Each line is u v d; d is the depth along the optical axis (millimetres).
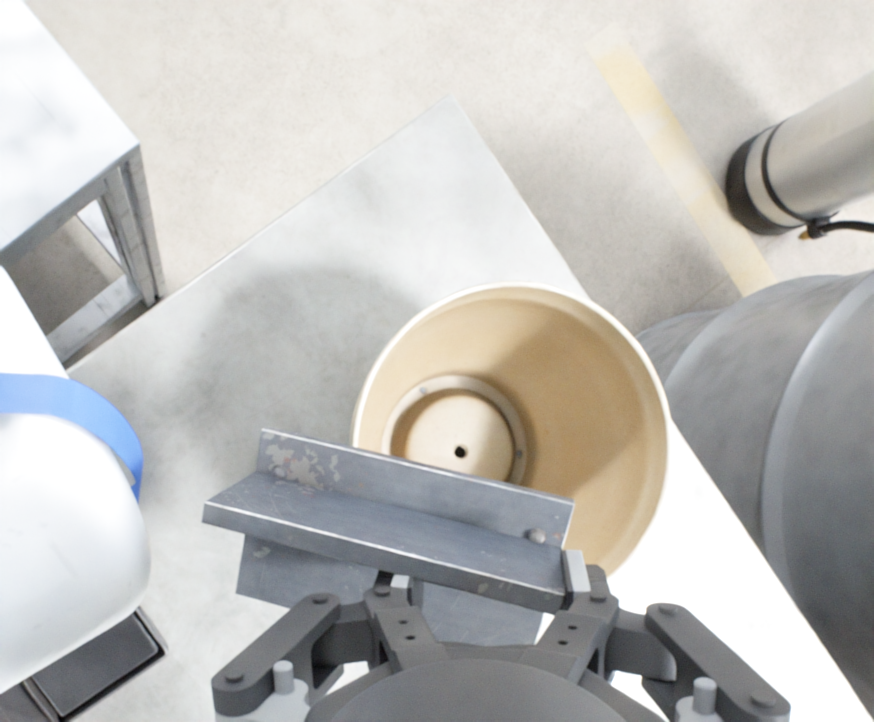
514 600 258
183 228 1332
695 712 195
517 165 1433
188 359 471
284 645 221
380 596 248
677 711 197
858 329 903
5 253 668
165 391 469
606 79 1455
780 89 1520
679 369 1197
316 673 245
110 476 280
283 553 327
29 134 657
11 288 329
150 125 1314
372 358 491
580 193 1458
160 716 479
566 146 1448
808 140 1300
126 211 803
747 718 182
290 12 1345
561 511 299
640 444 431
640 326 1494
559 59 1437
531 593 256
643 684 236
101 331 1317
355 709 159
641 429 428
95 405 286
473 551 277
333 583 325
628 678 535
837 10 1533
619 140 1466
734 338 1140
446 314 419
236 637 485
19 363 283
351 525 279
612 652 236
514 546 291
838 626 892
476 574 259
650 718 183
